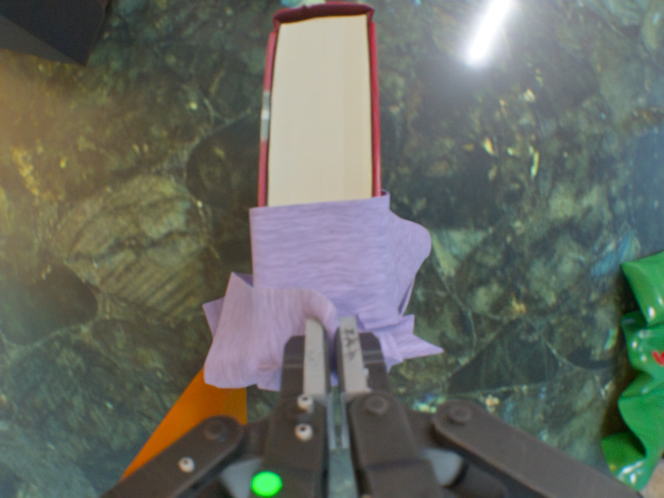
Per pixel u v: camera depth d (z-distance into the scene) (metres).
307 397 0.087
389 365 0.145
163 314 0.354
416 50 0.338
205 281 0.353
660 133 0.352
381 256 0.142
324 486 0.087
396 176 0.349
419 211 0.352
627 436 0.358
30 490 0.371
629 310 0.370
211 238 0.349
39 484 0.371
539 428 0.380
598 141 0.351
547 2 0.334
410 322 0.151
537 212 0.356
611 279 0.366
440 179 0.350
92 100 0.331
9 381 0.357
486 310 0.363
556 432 0.381
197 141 0.340
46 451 0.367
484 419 0.080
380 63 0.338
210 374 0.174
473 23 0.336
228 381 0.164
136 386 0.361
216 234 0.349
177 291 0.353
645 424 0.348
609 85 0.345
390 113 0.343
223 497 0.083
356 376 0.099
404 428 0.080
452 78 0.341
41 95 0.327
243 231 0.349
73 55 0.300
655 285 0.332
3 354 0.353
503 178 0.352
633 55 0.342
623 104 0.347
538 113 0.346
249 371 0.143
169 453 0.074
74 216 0.342
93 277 0.349
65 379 0.358
